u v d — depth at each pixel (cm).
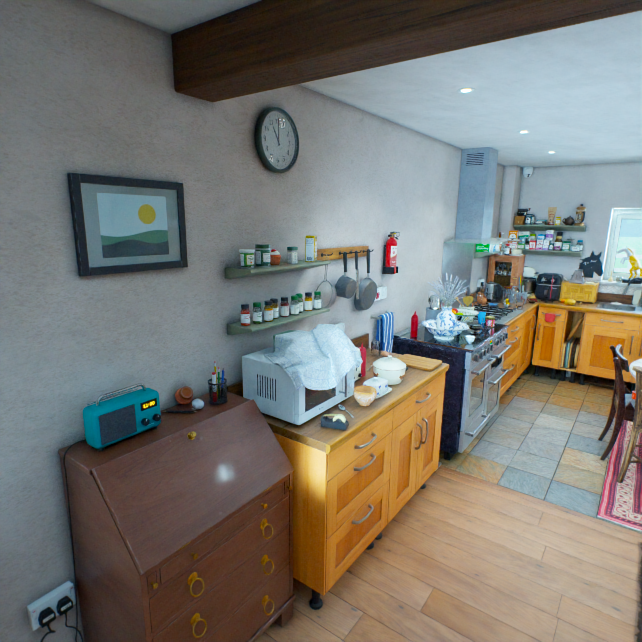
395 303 355.2
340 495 202.5
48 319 147.3
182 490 154.8
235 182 203.7
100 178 152.0
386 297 341.1
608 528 271.6
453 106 267.2
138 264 167.9
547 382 520.0
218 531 159.1
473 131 339.7
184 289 189.4
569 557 247.7
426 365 281.2
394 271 325.5
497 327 386.0
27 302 141.5
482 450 362.9
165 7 146.7
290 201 236.0
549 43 172.0
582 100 250.6
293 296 230.8
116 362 169.0
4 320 137.1
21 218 136.9
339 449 194.2
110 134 155.0
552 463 344.6
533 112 279.2
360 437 208.5
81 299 155.1
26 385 144.8
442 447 344.4
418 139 346.5
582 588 226.6
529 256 572.6
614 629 203.9
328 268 273.2
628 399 350.6
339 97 250.9
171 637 148.2
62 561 163.1
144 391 166.1
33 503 151.9
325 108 248.6
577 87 226.9
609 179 508.7
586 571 237.8
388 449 236.5
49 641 163.5
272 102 215.2
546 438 384.7
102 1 143.2
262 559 182.2
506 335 385.8
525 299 514.8
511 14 104.9
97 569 152.8
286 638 197.5
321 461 188.1
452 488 310.4
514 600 218.9
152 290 177.1
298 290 252.4
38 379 147.5
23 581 152.9
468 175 424.3
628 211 518.6
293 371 192.6
